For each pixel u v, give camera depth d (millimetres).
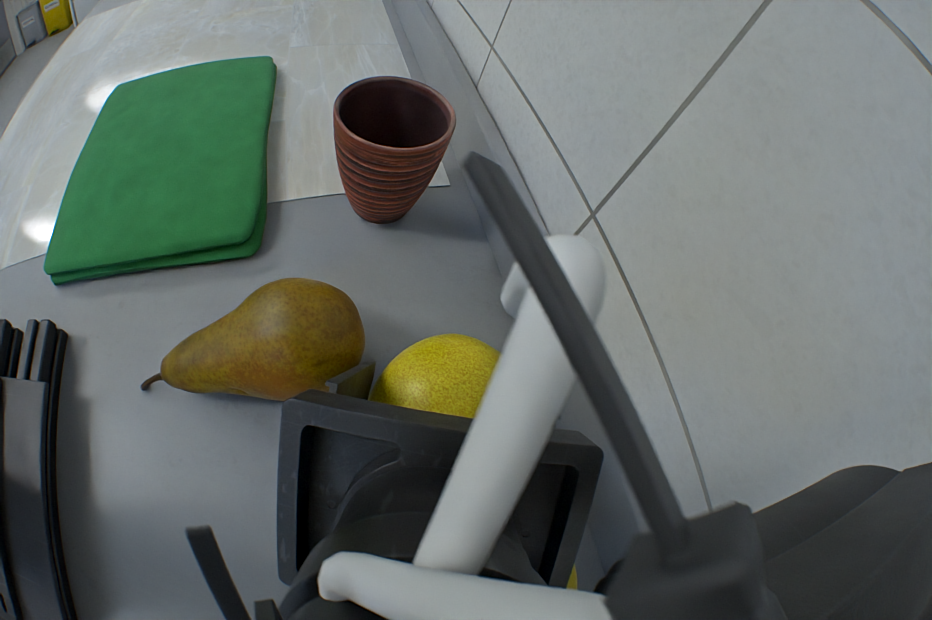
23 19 837
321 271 275
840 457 104
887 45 56
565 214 264
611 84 196
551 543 118
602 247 235
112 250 205
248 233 248
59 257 184
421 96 255
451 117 241
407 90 253
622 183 208
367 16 456
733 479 159
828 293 109
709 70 136
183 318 226
